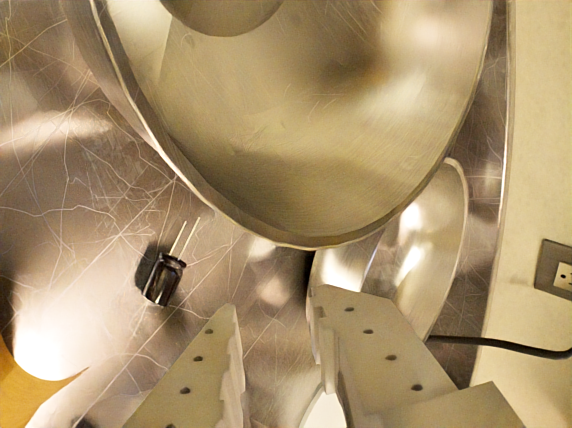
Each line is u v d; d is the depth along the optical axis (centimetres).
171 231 26.3
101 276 23.4
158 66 20.4
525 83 36.7
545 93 35.8
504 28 32.1
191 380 8.4
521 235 45.9
